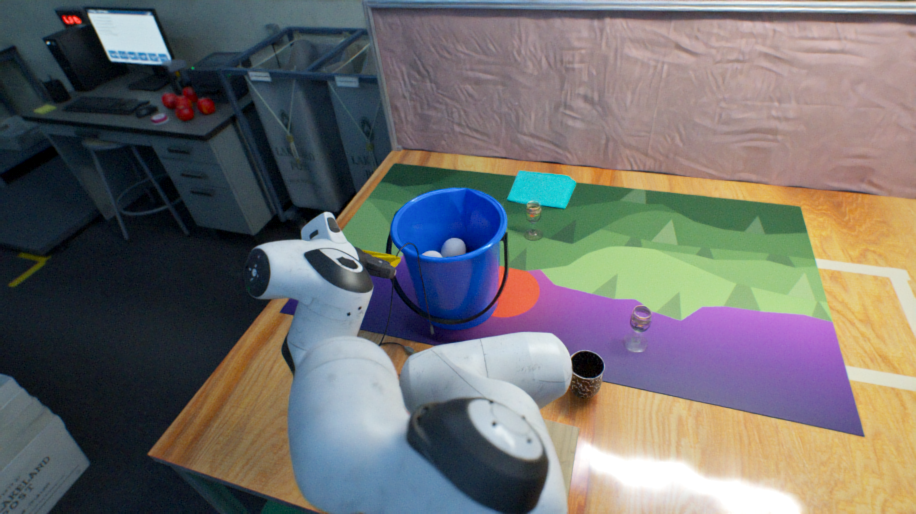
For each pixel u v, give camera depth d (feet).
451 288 3.720
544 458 1.269
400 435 1.341
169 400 6.738
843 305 3.987
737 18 4.367
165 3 8.931
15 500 5.320
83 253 9.354
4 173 11.989
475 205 4.094
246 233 8.662
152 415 6.581
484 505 1.160
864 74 4.349
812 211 4.878
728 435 3.264
